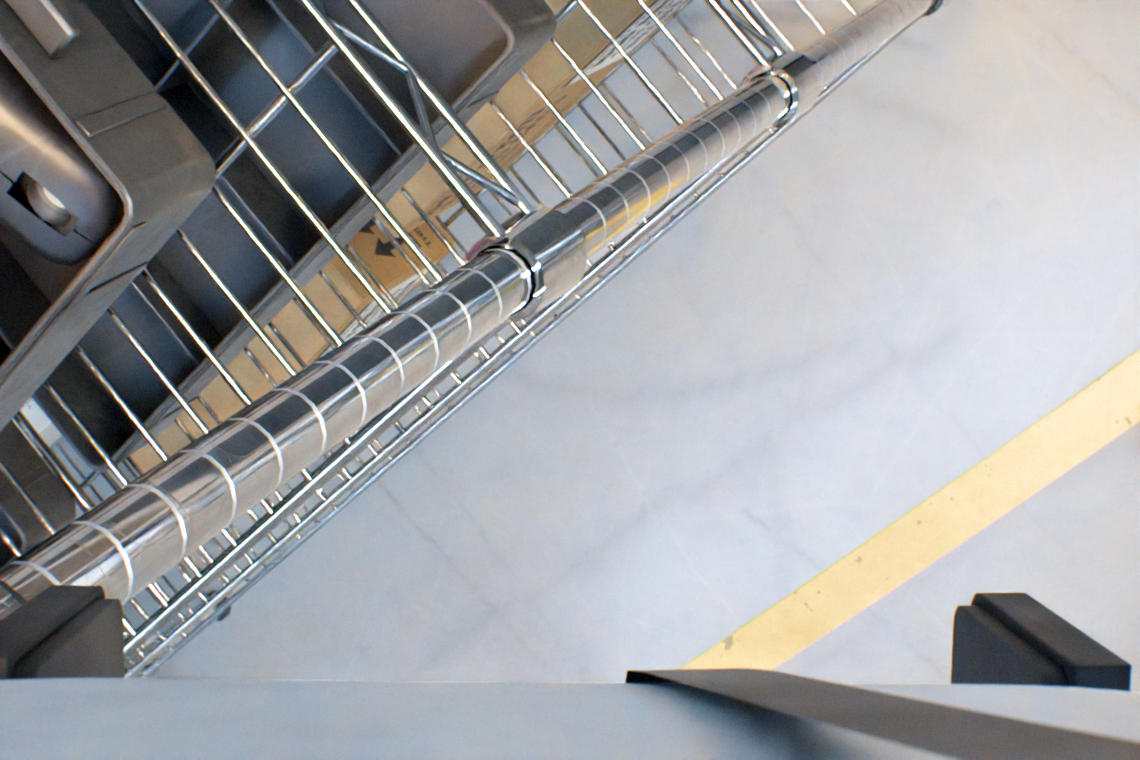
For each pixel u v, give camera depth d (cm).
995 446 160.3
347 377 58.0
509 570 184.3
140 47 110.8
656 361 170.5
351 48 69.7
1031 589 163.3
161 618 82.6
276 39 108.6
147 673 183.6
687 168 84.5
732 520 172.8
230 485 51.8
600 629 182.4
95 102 69.3
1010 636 17.6
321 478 76.5
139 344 78.1
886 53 152.9
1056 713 11.7
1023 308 155.4
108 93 70.2
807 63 101.2
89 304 73.7
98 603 18.9
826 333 163.2
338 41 69.6
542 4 101.3
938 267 157.2
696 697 11.9
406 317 62.5
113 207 72.7
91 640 18.0
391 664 194.0
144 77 72.4
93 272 69.6
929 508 164.6
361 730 10.4
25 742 10.3
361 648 194.9
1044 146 150.2
